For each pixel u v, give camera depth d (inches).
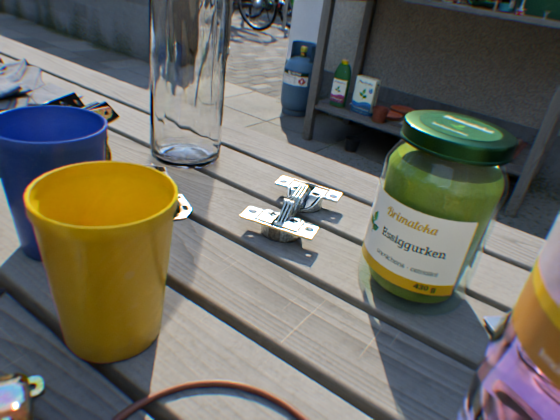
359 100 101.44
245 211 15.32
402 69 111.49
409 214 11.40
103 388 9.38
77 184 9.96
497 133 11.40
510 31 95.35
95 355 9.71
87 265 8.30
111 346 9.61
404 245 11.76
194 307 11.81
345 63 101.41
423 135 10.84
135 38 156.07
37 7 185.97
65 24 178.05
